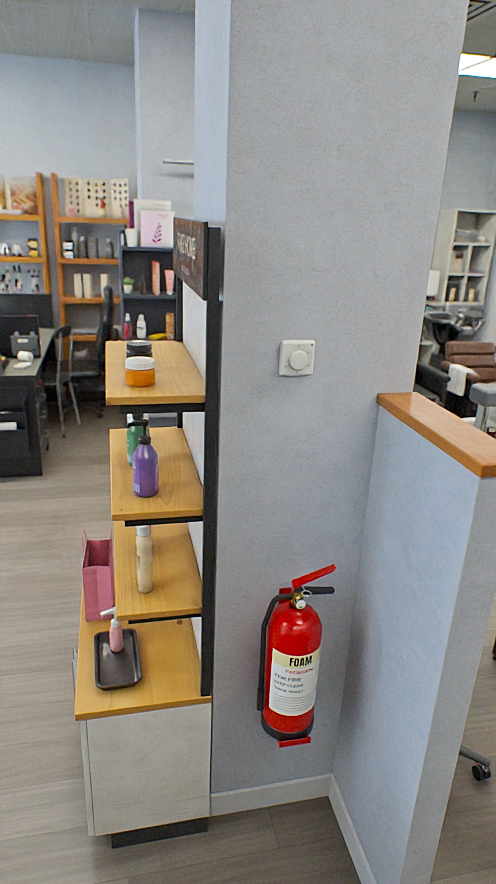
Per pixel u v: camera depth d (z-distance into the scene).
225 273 1.315
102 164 5.532
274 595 1.660
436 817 1.447
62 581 3.069
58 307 5.899
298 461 1.524
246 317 1.360
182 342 1.879
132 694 1.658
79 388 6.219
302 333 1.403
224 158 1.252
